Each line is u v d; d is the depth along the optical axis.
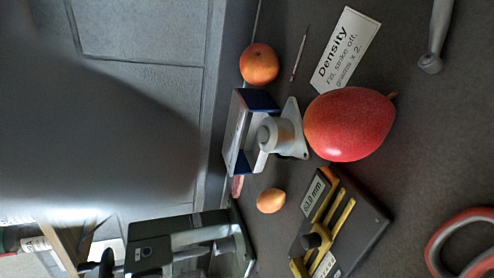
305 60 0.325
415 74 0.186
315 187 0.262
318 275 0.291
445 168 0.169
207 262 1.080
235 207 0.632
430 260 0.171
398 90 0.200
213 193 0.779
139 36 0.441
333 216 0.261
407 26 0.191
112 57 0.447
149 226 0.597
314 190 0.264
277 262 0.431
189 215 0.648
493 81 0.143
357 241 0.230
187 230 0.613
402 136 0.198
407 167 0.195
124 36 0.433
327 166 0.263
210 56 0.510
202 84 0.545
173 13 0.436
